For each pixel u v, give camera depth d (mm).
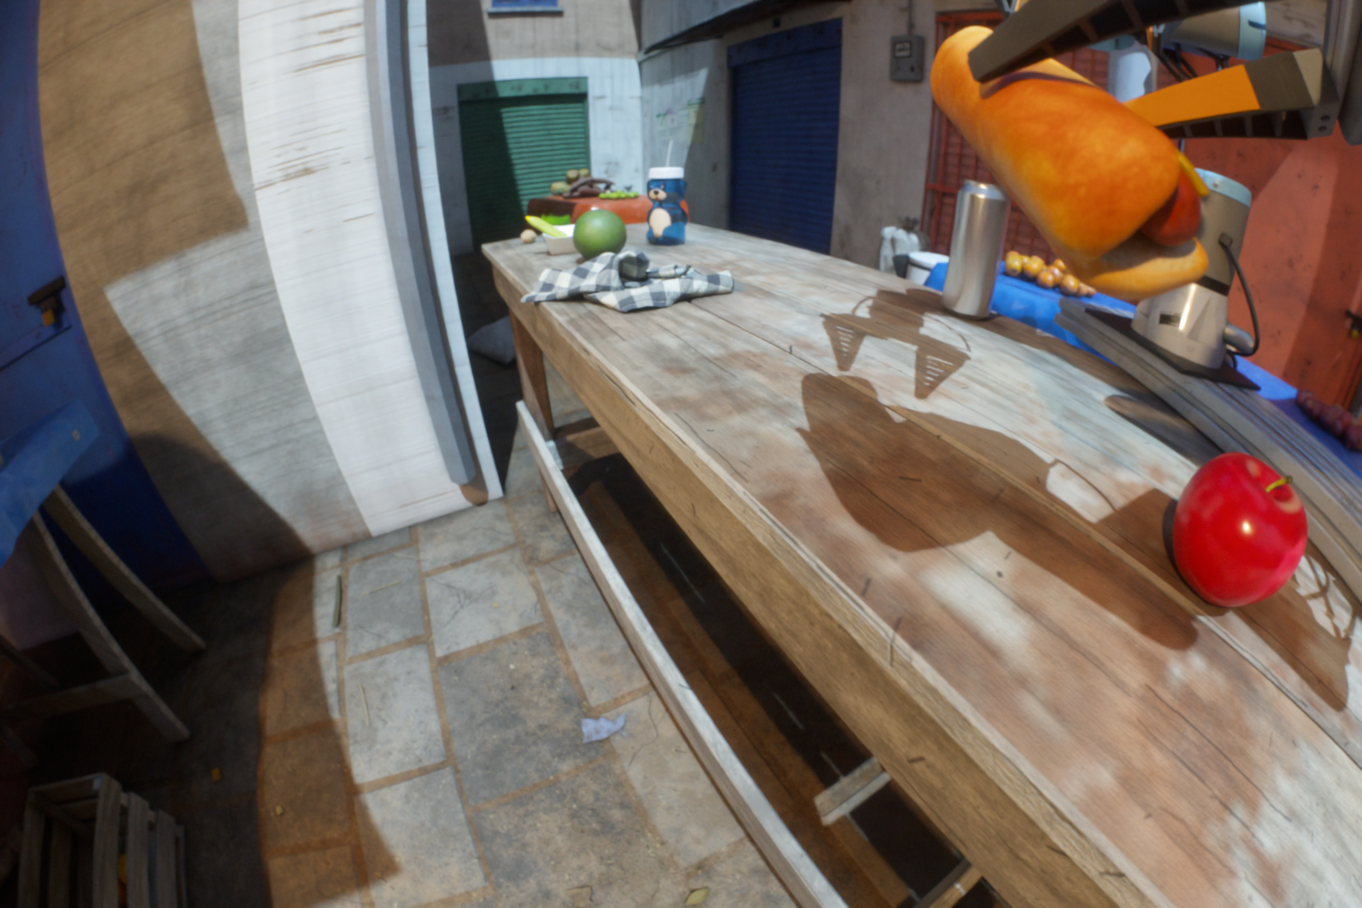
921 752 184
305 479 1099
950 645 160
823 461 265
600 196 3231
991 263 468
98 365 616
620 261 541
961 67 118
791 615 262
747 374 362
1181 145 300
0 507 251
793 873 391
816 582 203
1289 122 59
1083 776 106
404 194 859
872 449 275
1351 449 484
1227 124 82
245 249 763
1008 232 2544
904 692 188
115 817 295
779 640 283
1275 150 844
